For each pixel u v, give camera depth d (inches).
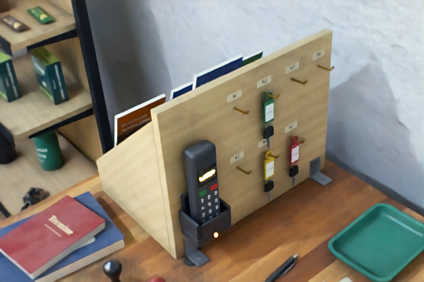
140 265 39.94
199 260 39.83
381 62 42.41
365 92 46.02
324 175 46.00
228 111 36.87
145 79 78.64
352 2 40.60
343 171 46.43
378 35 40.84
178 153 35.67
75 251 40.11
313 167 45.61
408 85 41.68
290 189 45.12
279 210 43.37
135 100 84.32
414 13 37.10
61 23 62.01
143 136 35.86
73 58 68.65
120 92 87.29
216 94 35.54
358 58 44.20
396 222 41.46
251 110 38.22
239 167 39.68
